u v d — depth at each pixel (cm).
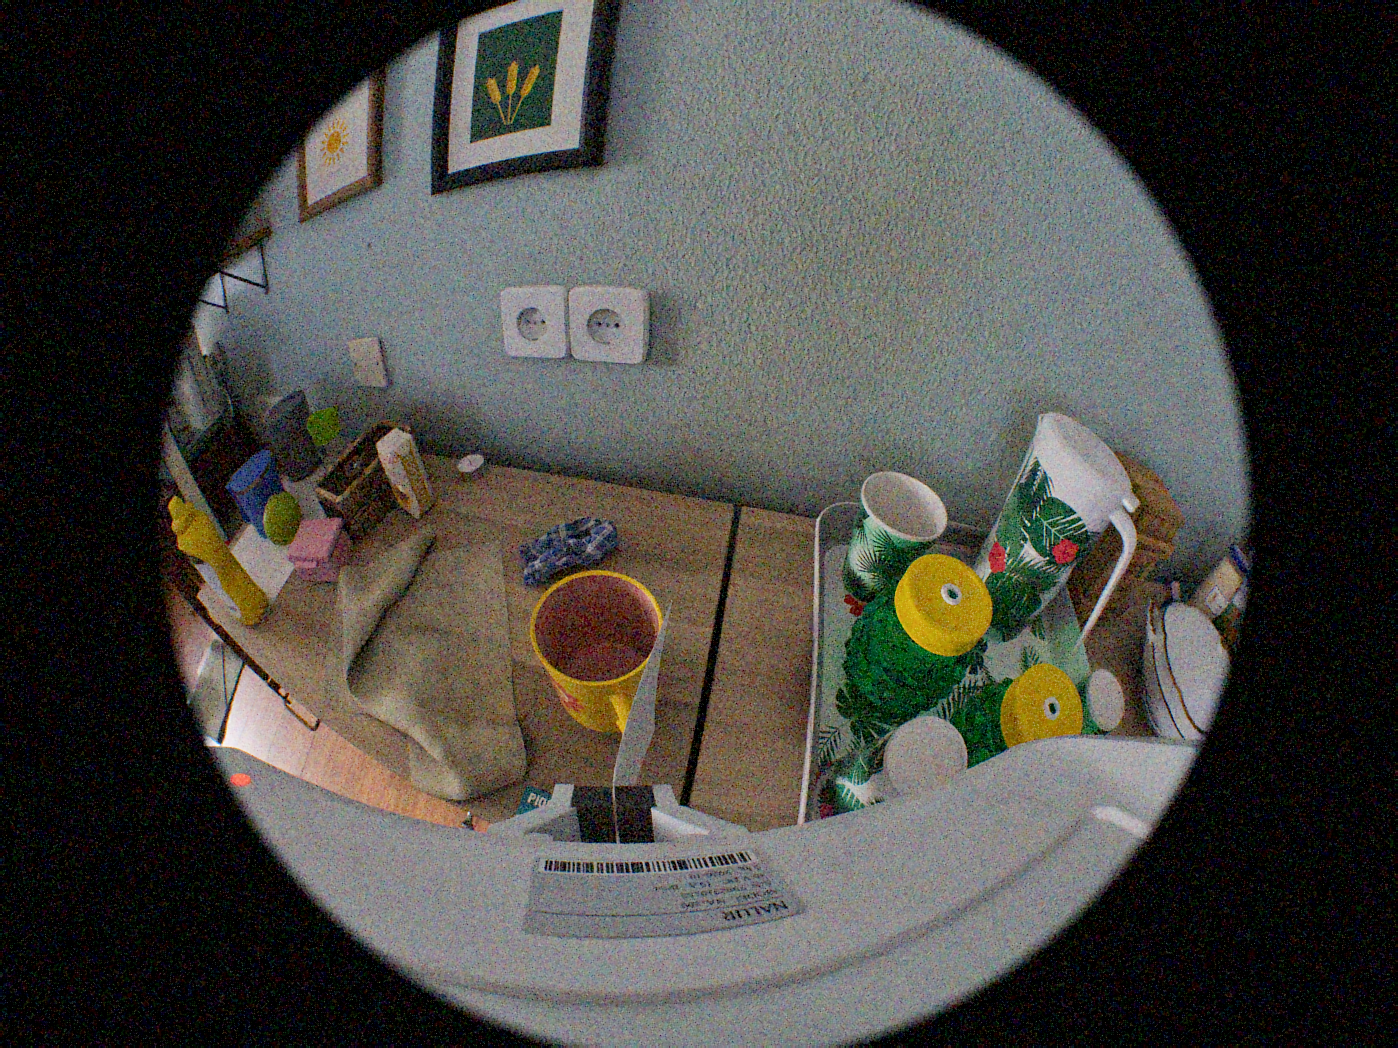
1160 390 30.2
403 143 26.5
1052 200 23.0
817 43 19.2
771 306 38.9
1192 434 31.1
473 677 33.6
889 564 37.6
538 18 17.2
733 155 29.1
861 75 20.8
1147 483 31.3
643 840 8.5
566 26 18.4
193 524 20.7
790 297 37.9
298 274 37.2
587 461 55.1
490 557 43.6
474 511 48.1
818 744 32.5
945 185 26.5
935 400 41.8
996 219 27.0
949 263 31.8
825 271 35.5
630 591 31.7
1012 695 22.8
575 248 37.0
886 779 21.0
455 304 42.0
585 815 8.4
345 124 21.7
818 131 26.1
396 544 43.2
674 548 46.9
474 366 47.6
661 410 48.7
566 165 29.6
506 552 44.4
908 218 30.0
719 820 7.9
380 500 45.0
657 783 29.9
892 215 30.2
